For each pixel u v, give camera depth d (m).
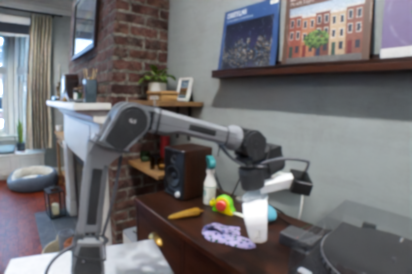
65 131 2.335
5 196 2.616
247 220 0.507
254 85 1.058
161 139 1.491
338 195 0.776
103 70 1.493
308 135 0.868
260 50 0.971
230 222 0.848
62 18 3.449
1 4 2.907
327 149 0.810
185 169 1.017
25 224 2.057
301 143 0.891
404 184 0.620
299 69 0.808
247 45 1.028
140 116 0.407
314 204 0.848
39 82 3.313
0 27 2.976
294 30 0.853
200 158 1.068
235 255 0.647
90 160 0.397
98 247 0.395
